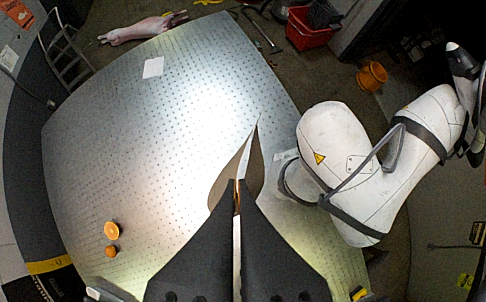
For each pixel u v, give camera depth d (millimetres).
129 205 533
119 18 1573
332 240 543
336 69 1527
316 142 221
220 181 220
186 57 634
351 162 196
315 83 1480
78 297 533
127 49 1474
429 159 137
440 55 1516
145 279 488
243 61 640
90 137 564
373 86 1379
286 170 427
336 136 203
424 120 139
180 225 533
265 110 609
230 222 79
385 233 183
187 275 50
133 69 624
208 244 65
